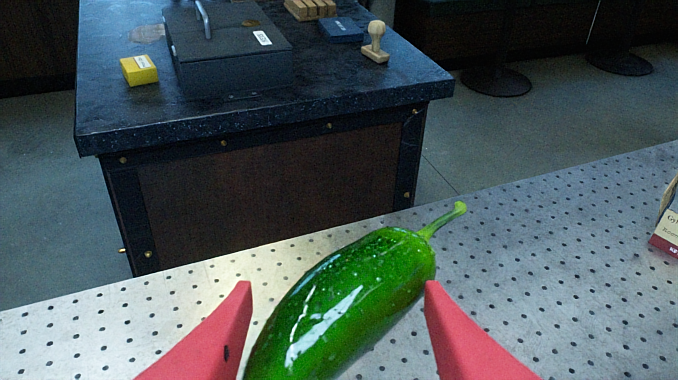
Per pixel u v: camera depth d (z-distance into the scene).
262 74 0.807
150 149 0.775
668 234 0.656
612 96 3.043
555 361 0.527
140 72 0.817
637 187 0.779
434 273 0.152
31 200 2.082
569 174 0.801
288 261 0.629
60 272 1.776
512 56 3.371
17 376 0.491
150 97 0.796
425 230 0.165
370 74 0.891
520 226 0.697
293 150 0.879
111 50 0.937
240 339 0.129
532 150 2.524
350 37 1.000
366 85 0.856
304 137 0.866
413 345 0.537
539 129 2.693
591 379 0.511
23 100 2.752
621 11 3.448
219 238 0.927
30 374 0.493
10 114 2.628
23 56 2.686
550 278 0.621
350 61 0.933
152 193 0.824
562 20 3.303
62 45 2.729
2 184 2.159
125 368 0.503
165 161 0.795
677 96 3.080
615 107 2.930
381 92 0.849
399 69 0.912
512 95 2.978
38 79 2.774
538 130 2.685
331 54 0.955
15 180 2.185
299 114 0.815
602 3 3.346
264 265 0.622
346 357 0.129
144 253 0.878
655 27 3.657
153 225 0.859
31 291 1.703
